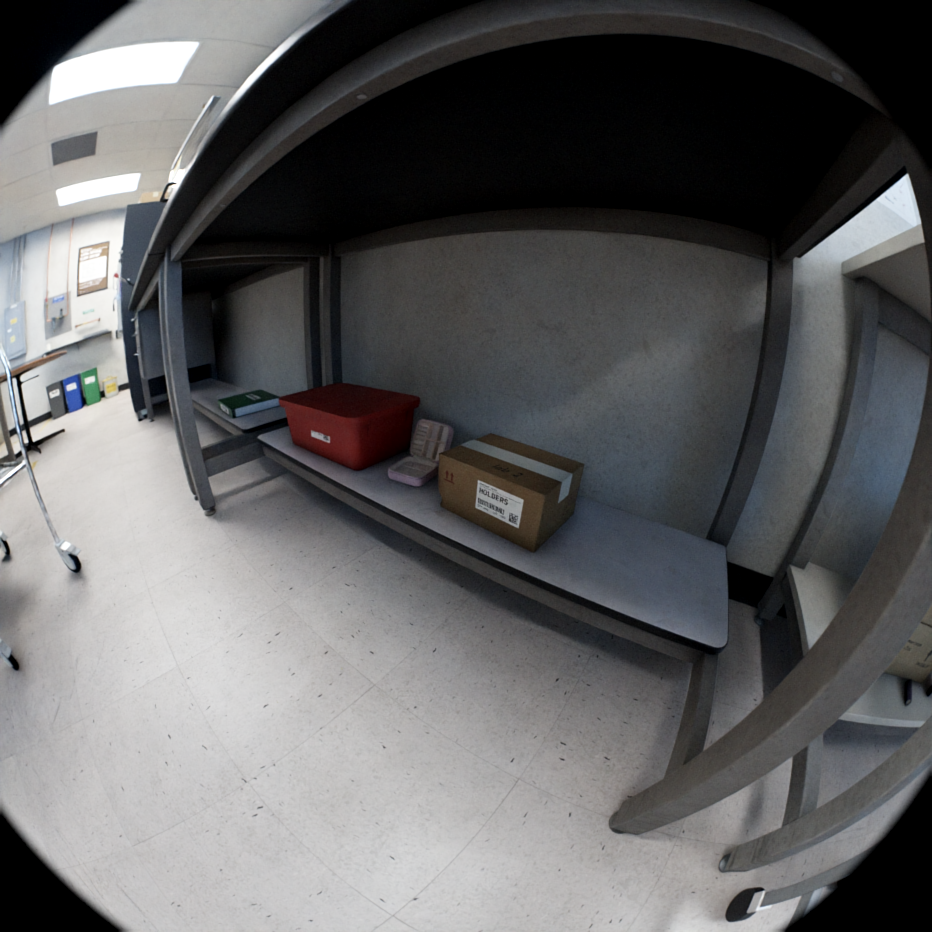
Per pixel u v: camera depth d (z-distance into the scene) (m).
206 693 0.448
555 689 0.541
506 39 0.099
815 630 0.339
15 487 0.882
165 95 0.725
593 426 0.839
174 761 0.297
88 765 0.179
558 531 0.672
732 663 0.519
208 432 1.707
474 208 0.684
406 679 0.562
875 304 0.233
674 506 0.763
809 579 0.461
